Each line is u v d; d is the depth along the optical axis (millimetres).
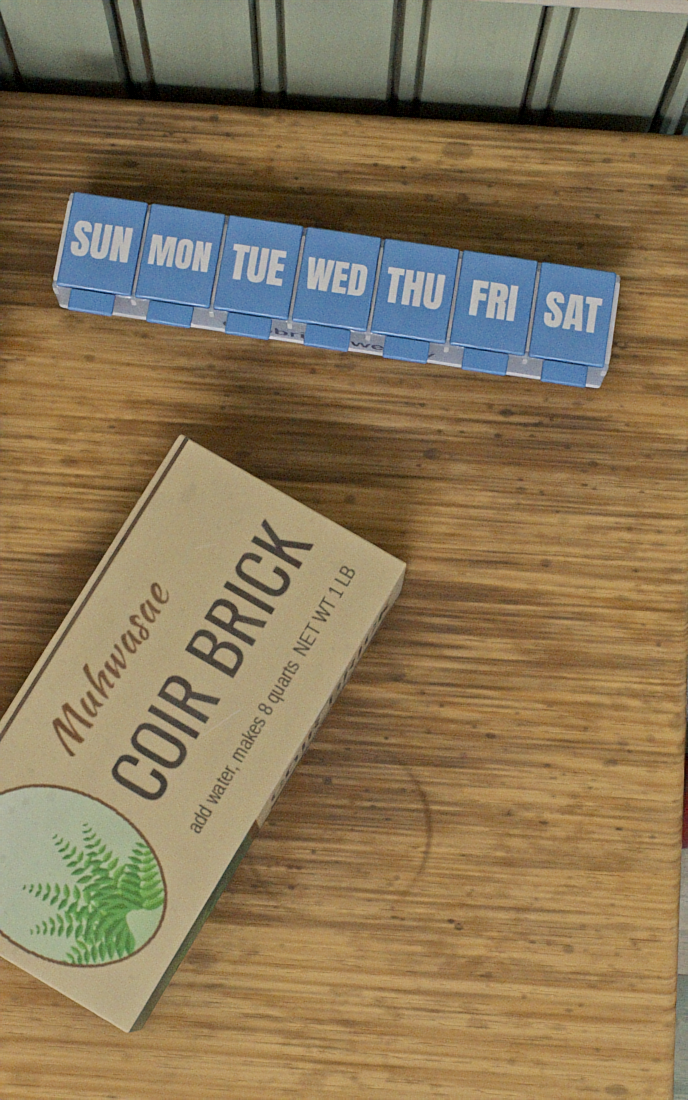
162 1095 779
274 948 790
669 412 833
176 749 754
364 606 765
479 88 861
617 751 806
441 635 814
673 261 846
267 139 856
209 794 751
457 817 800
